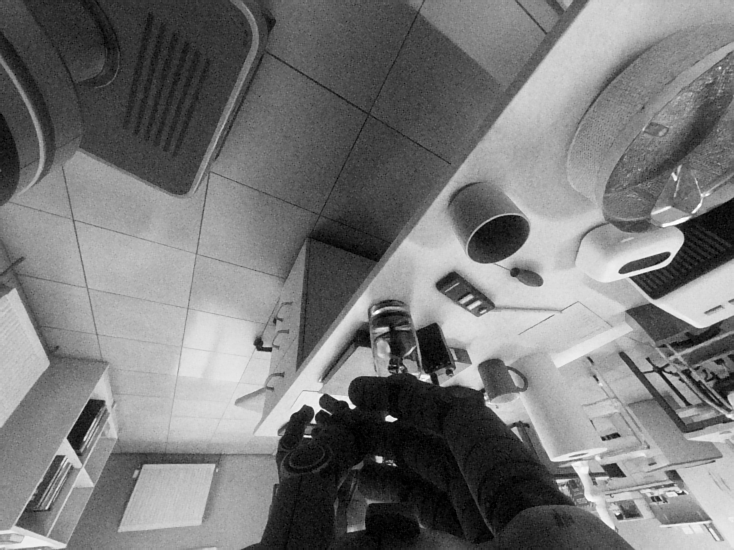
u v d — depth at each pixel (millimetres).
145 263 1323
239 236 1268
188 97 643
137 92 626
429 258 452
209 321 1690
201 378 2198
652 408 4025
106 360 1875
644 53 274
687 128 334
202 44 580
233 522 3420
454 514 170
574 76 285
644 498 5500
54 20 452
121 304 1505
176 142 708
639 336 2485
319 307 1027
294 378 735
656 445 3771
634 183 384
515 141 327
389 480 211
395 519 70
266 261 1393
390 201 1219
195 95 641
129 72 600
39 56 341
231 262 1374
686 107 316
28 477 1425
